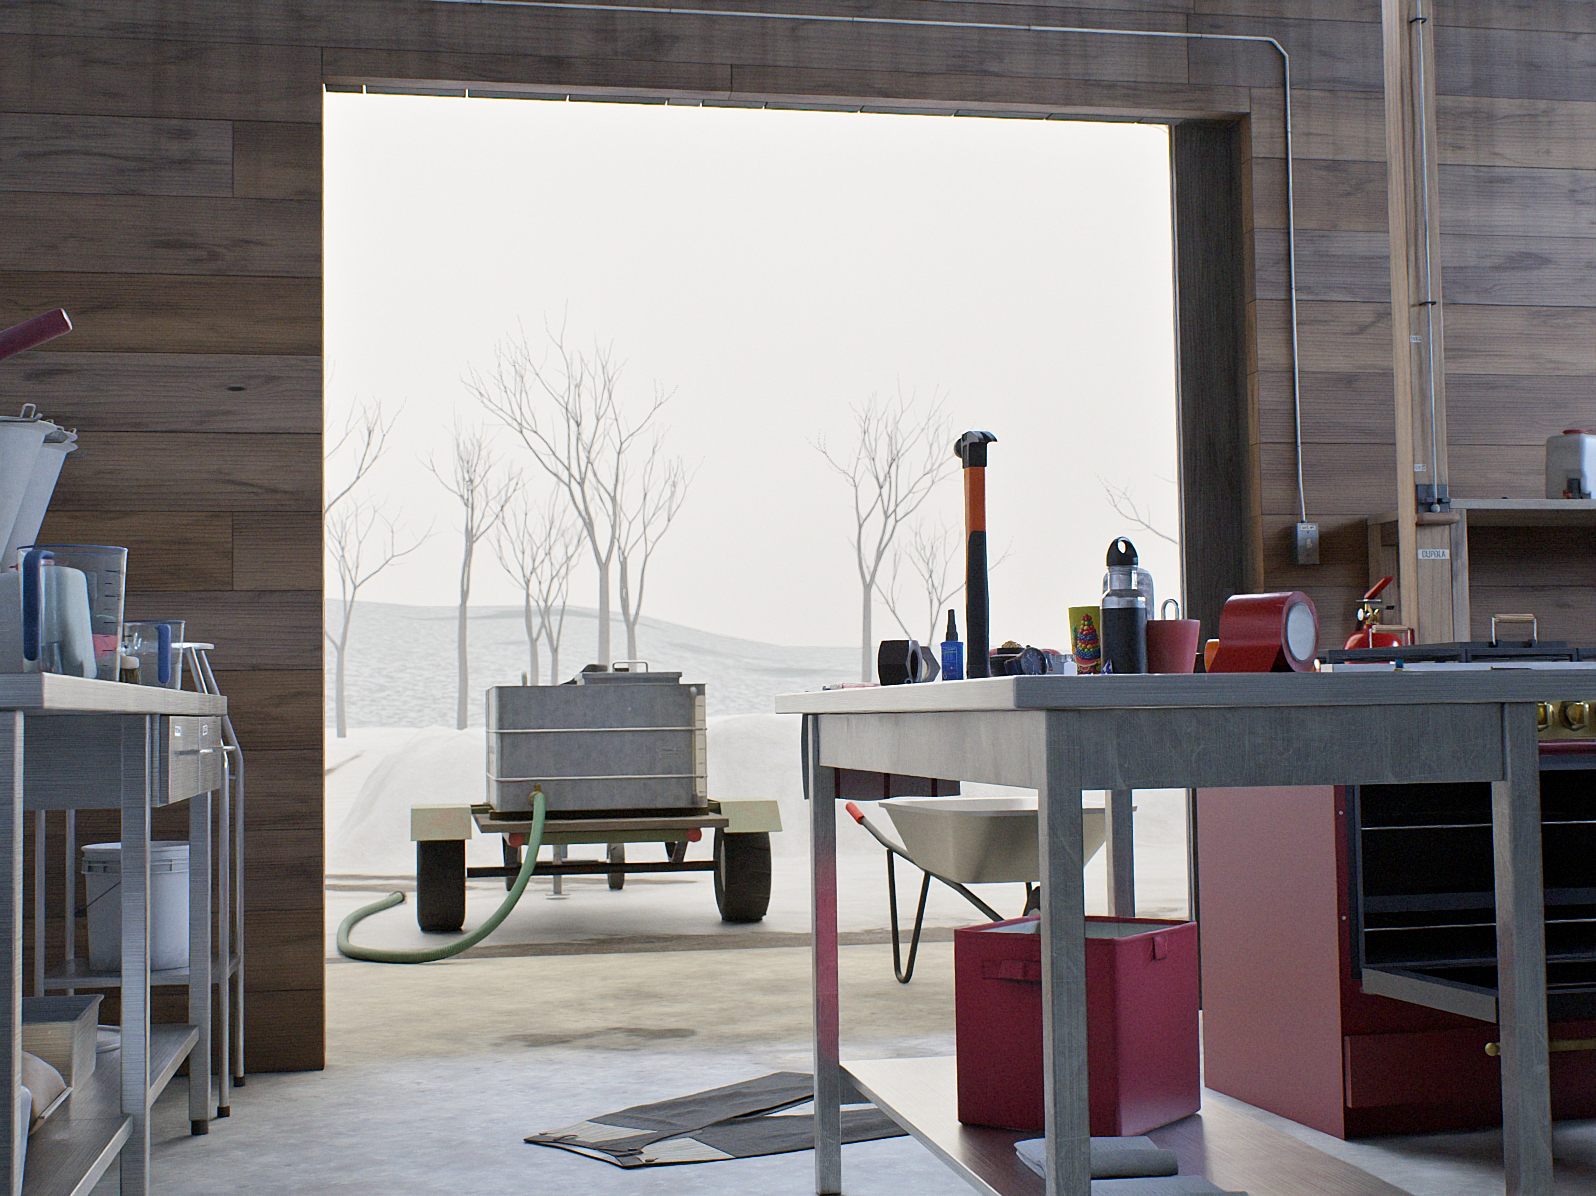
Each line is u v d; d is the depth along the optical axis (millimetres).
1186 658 3110
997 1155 2782
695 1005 5848
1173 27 5398
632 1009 5787
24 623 2755
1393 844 4558
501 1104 4383
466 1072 4789
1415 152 5008
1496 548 5474
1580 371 5552
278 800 4872
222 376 4905
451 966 6869
